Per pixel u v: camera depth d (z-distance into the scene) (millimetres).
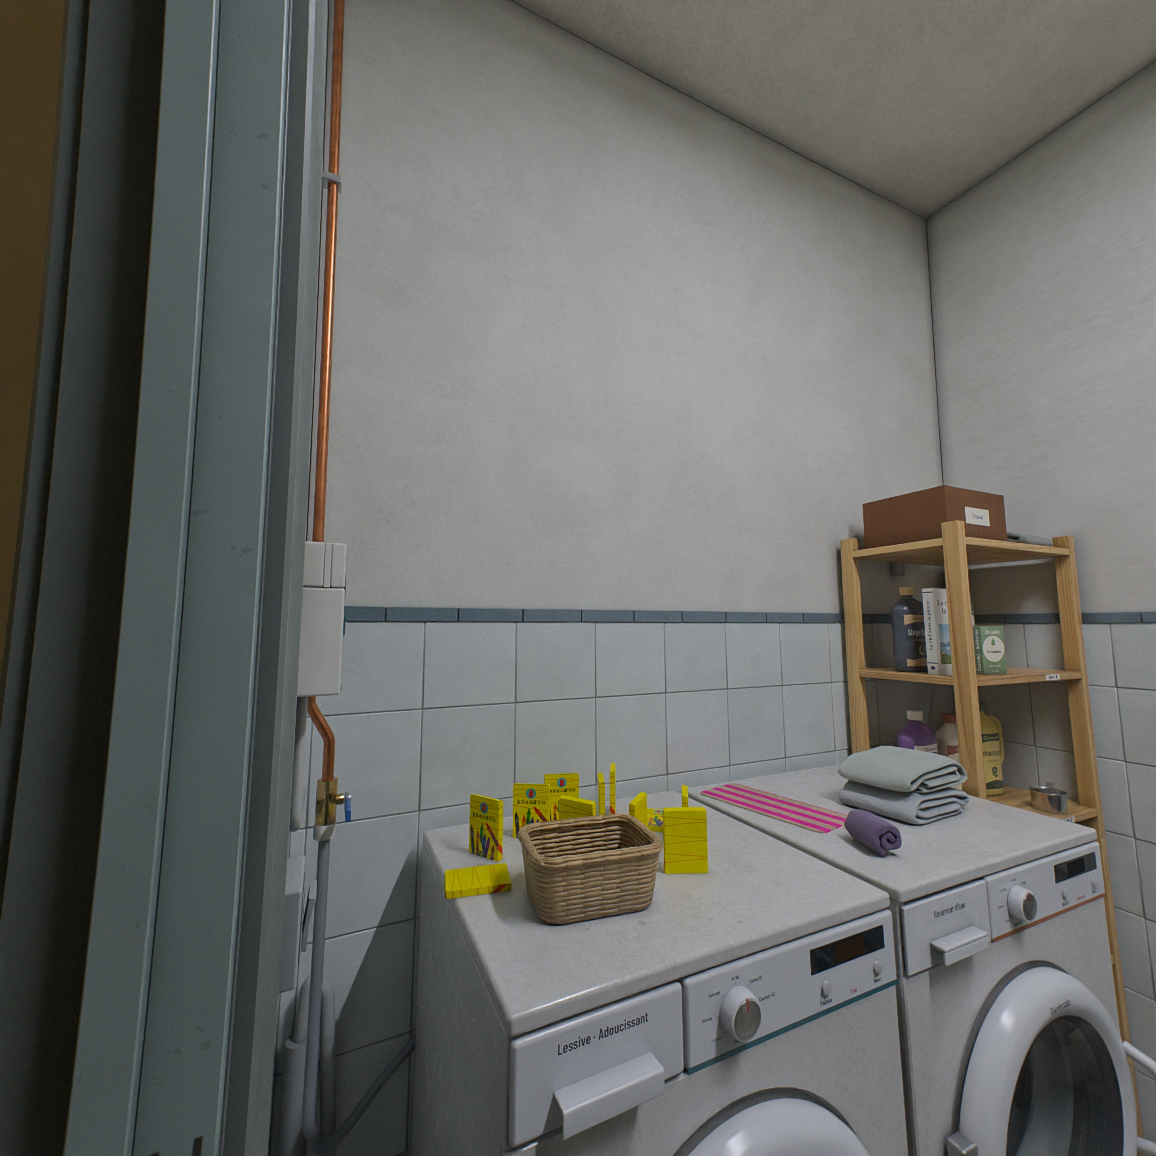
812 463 1669
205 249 377
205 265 378
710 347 1531
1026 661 1704
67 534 345
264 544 391
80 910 331
